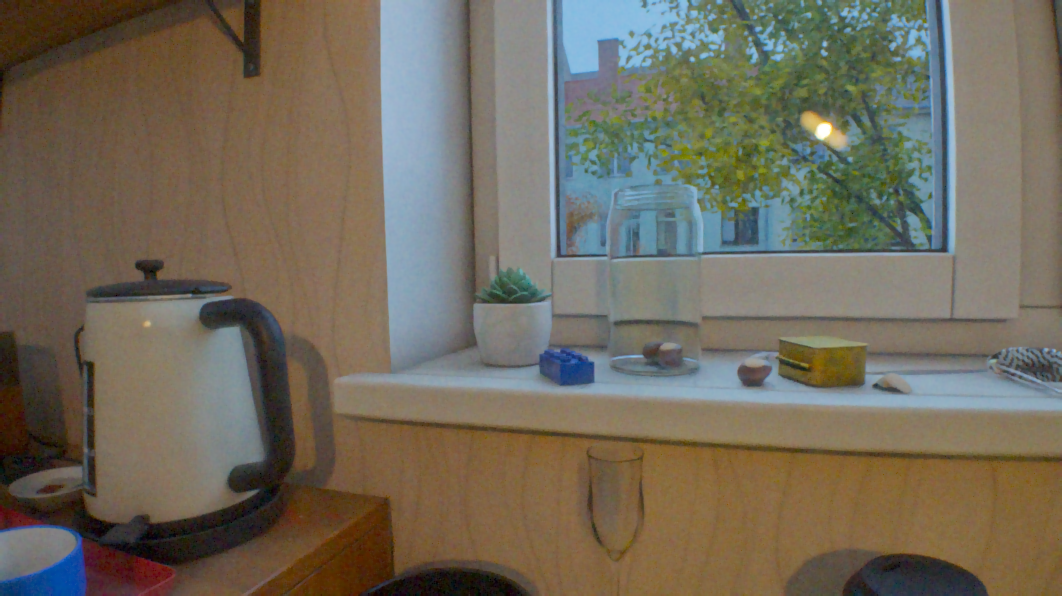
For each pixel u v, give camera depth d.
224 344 0.466
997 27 0.525
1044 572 0.404
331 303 0.574
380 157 0.543
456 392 0.491
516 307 0.562
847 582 0.362
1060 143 0.535
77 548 0.306
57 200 0.696
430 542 0.565
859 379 0.461
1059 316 0.551
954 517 0.424
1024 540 0.408
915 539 0.434
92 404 0.415
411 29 0.585
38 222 0.713
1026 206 0.552
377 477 0.577
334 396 0.530
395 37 0.557
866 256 0.586
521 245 0.697
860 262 0.589
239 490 0.454
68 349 0.712
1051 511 0.400
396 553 0.579
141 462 0.413
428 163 0.627
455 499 0.552
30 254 0.724
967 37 0.535
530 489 0.528
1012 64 0.524
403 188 0.579
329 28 0.548
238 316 0.432
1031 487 0.404
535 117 0.677
